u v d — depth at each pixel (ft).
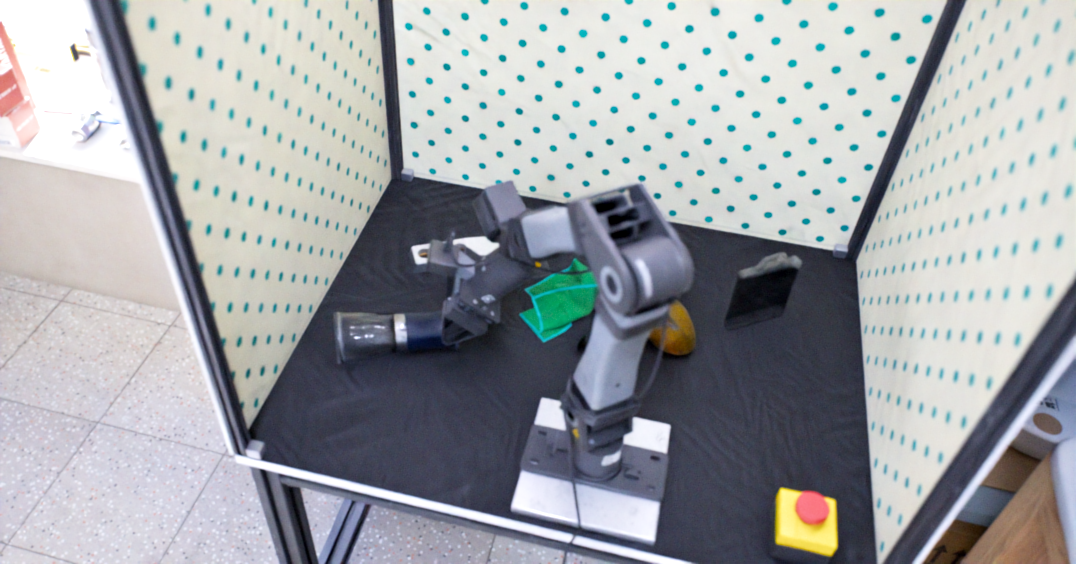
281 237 3.926
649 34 4.359
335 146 4.354
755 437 4.007
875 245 4.562
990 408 2.622
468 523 3.831
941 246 3.530
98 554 6.020
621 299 2.838
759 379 4.260
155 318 7.645
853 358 4.375
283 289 4.059
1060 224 2.535
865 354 4.351
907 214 4.091
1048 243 2.588
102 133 6.940
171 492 6.386
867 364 4.281
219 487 6.426
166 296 7.588
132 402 6.972
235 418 3.663
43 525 6.169
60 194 7.026
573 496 3.704
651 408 4.114
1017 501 3.809
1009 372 2.684
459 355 4.324
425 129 5.109
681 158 4.807
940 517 2.957
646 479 3.736
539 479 3.761
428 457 3.883
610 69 4.545
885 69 4.181
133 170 6.599
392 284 4.678
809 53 4.221
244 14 3.224
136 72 2.556
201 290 3.187
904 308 3.861
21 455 6.586
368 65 4.593
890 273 4.185
